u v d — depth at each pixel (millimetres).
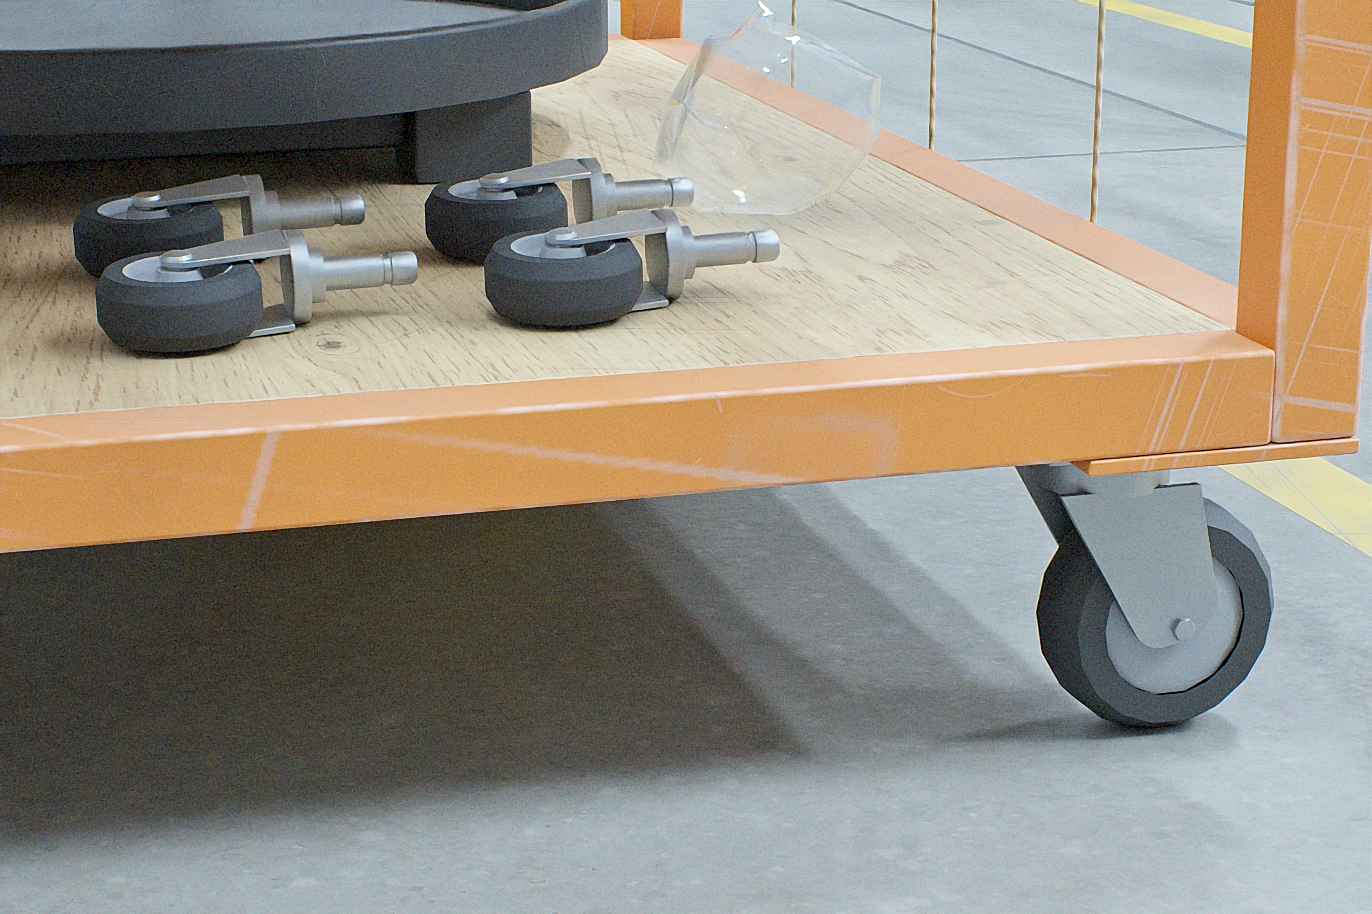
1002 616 998
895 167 1112
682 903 766
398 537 1091
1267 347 818
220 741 883
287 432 733
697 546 1079
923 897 769
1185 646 877
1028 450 797
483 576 1043
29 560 1063
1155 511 855
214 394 764
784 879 781
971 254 946
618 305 836
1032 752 872
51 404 754
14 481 716
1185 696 882
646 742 881
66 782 850
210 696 922
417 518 1115
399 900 768
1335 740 882
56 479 719
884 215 1014
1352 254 809
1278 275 808
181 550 1075
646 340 825
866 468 784
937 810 828
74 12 1275
